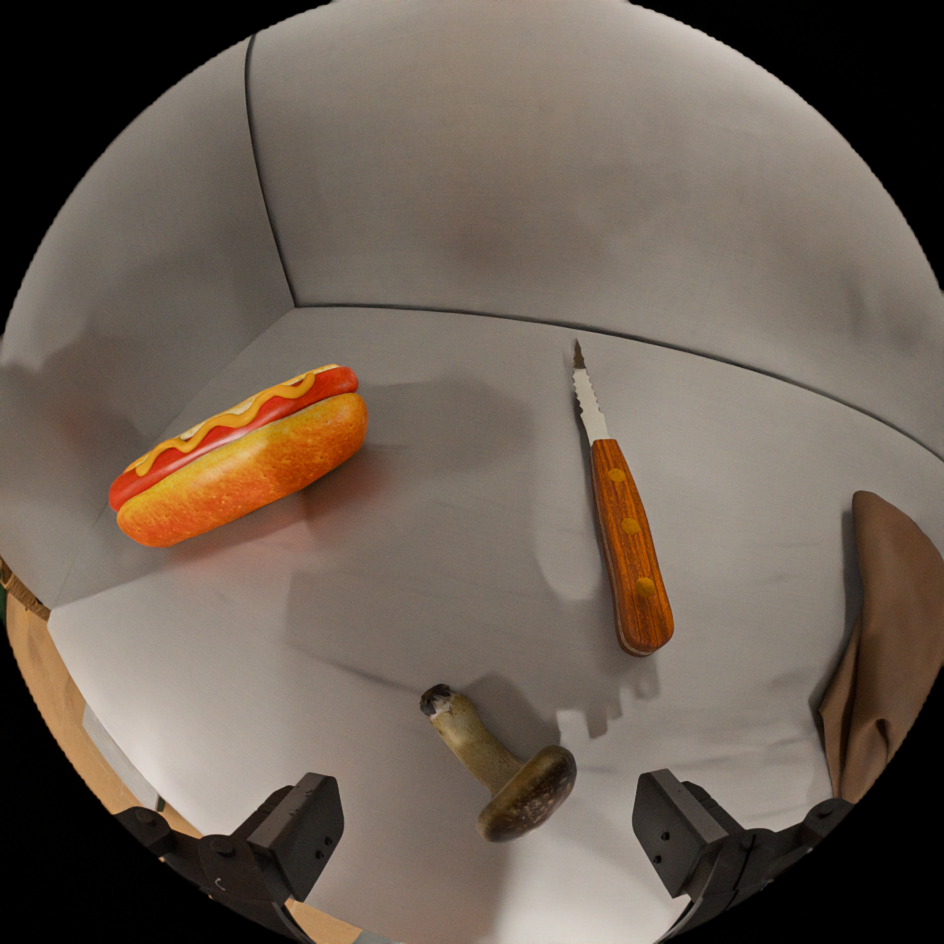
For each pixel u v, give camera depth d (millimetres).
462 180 217
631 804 96
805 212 143
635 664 130
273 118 186
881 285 139
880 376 189
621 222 209
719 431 205
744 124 117
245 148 201
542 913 68
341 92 169
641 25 78
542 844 90
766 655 123
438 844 91
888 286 134
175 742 105
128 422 200
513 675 131
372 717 122
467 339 274
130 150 91
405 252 275
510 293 279
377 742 116
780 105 83
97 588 150
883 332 163
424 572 160
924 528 141
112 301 157
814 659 116
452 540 169
